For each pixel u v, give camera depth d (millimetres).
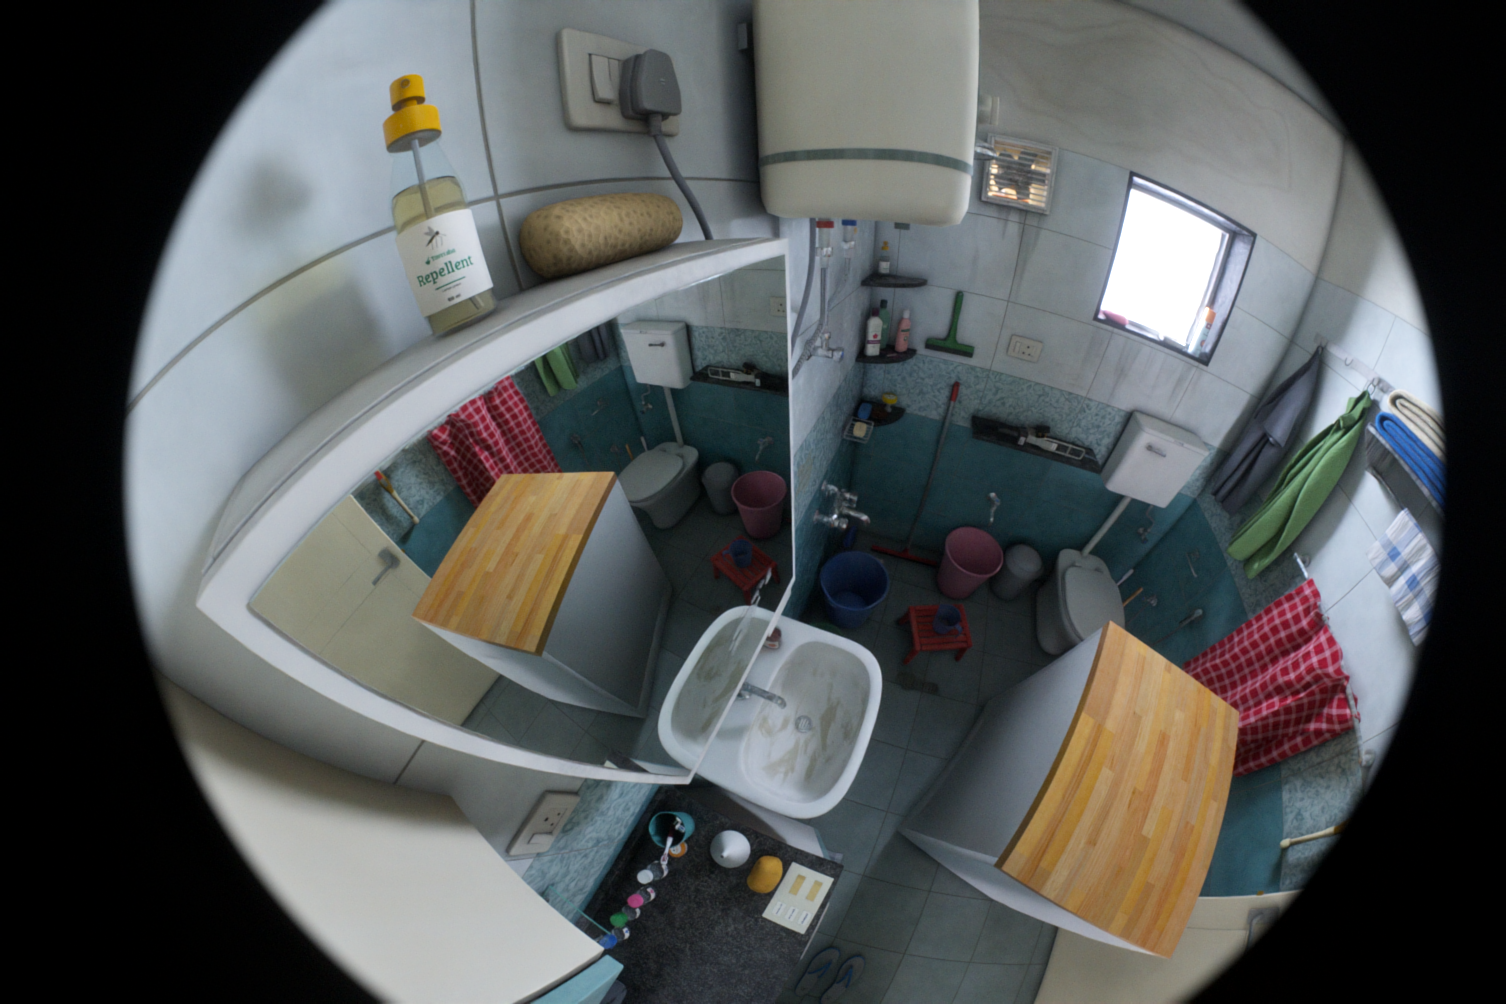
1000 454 1487
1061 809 426
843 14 168
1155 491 1053
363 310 96
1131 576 1455
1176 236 657
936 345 1292
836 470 1476
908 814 1035
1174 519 1175
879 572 1669
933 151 253
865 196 307
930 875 815
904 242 1104
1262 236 359
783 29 195
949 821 722
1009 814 513
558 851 289
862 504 2083
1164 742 444
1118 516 1266
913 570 1988
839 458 1472
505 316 120
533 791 259
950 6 135
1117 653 665
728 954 323
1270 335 511
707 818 571
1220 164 332
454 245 97
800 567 1302
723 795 910
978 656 1551
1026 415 1314
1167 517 1193
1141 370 941
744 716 765
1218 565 817
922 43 171
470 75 77
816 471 1141
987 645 1589
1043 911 353
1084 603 1249
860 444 1809
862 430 1369
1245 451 703
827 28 184
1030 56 468
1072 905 250
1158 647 1046
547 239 160
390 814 84
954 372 1353
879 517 2094
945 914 667
